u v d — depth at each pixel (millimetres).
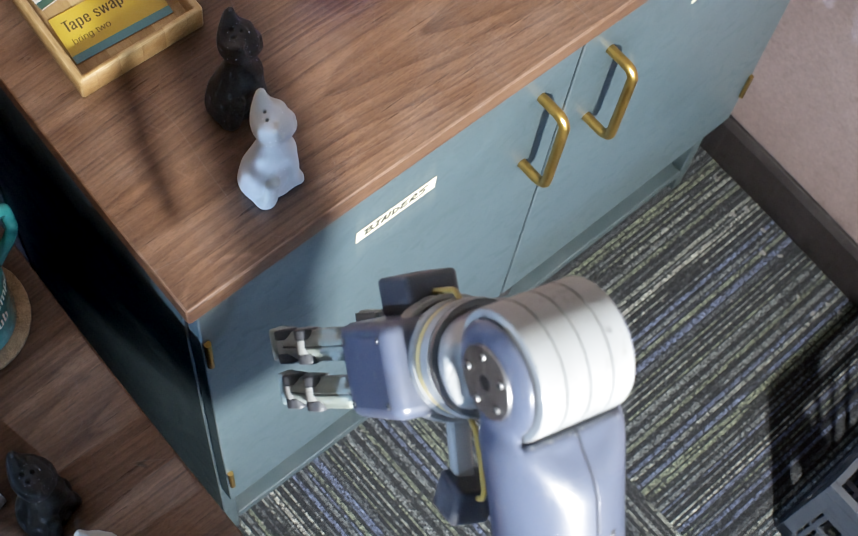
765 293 1953
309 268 1135
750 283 1957
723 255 1971
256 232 1042
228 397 1246
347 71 1106
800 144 1859
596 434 677
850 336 1938
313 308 1221
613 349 654
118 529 998
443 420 750
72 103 1072
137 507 1007
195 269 1025
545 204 1495
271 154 1004
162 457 1025
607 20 1156
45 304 1065
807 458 1856
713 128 1792
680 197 2003
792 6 1696
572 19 1147
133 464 1020
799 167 1893
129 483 1014
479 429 686
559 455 666
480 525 1779
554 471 664
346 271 1206
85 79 1055
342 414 1587
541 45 1134
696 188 2012
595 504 674
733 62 1595
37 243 1555
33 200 1377
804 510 1705
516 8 1147
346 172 1069
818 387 1901
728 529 1805
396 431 1820
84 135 1062
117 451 1023
